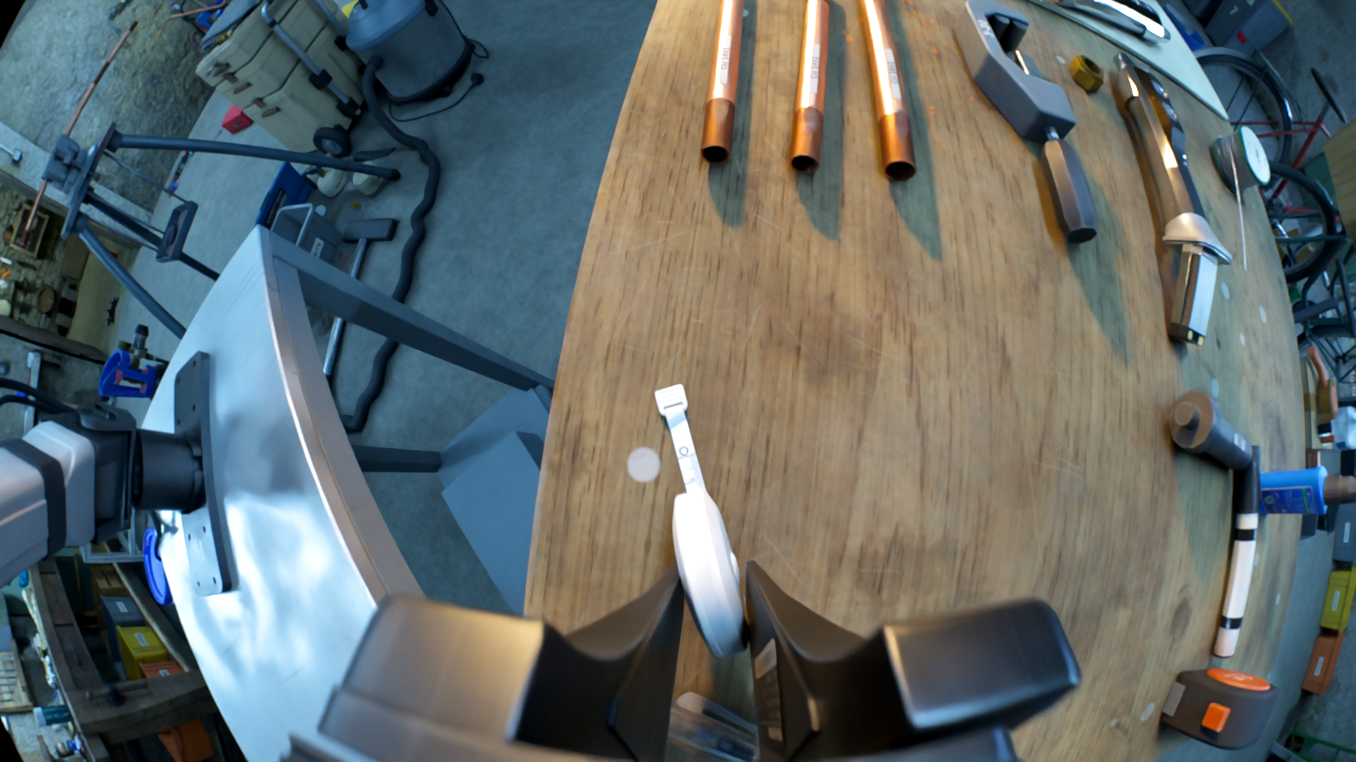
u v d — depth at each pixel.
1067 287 0.166
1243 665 0.102
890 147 0.171
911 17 0.203
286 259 0.275
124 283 0.409
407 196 1.167
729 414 0.170
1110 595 0.138
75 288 1.967
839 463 0.163
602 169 1.110
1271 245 0.152
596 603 0.160
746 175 0.187
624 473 0.169
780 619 0.083
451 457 0.849
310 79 0.956
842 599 0.153
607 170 0.195
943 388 0.164
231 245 1.274
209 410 0.222
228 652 0.186
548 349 1.030
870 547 0.156
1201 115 0.179
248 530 0.201
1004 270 0.170
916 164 0.183
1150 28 0.168
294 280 0.278
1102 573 0.141
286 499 0.202
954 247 0.174
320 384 0.255
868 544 0.156
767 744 0.081
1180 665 0.119
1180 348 0.153
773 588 0.105
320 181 1.139
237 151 0.631
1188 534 0.135
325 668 0.181
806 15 0.195
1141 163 0.175
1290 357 0.135
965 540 0.153
